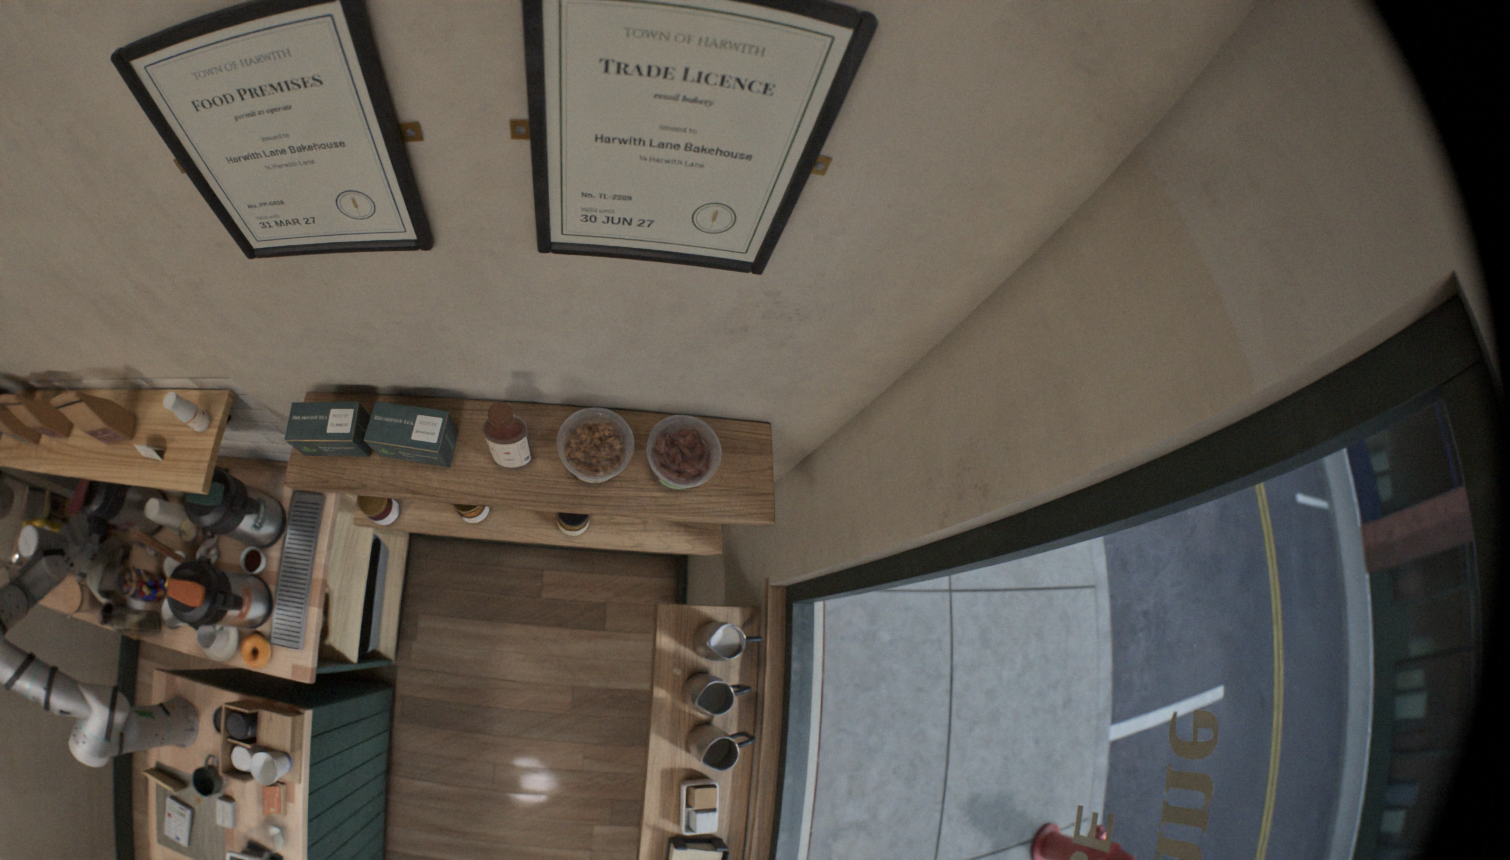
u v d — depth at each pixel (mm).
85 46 225
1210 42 117
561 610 2272
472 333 717
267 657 1285
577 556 2344
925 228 429
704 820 1047
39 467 860
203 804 1157
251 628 1311
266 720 1185
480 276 592
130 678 2023
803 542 1051
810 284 549
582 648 2226
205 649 1287
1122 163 265
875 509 772
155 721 1070
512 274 586
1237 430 208
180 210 449
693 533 1205
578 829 1986
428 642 2214
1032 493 431
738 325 648
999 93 264
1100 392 337
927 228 428
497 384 867
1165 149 212
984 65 247
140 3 210
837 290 551
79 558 1197
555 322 680
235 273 572
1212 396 213
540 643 2228
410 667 2178
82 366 813
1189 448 260
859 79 296
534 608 2272
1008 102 268
